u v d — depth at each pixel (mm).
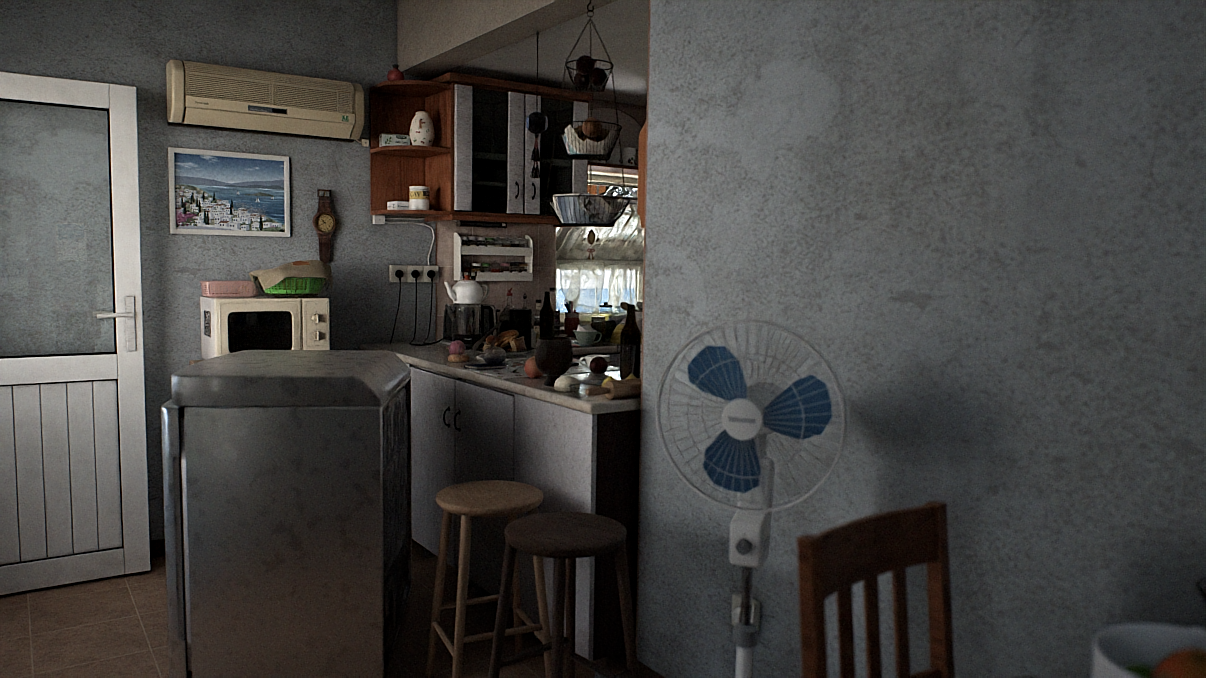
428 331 4387
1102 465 1517
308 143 3972
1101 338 1510
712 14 2303
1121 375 1485
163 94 3615
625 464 2633
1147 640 1004
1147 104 1435
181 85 3487
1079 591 1557
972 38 1691
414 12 3990
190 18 3650
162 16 3589
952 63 1728
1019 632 1654
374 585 2574
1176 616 1426
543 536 2190
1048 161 1576
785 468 2144
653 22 2511
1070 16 1533
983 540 1710
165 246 3667
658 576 2586
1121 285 1480
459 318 4008
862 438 1946
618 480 2622
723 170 2290
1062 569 1581
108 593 3328
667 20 2458
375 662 2595
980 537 1715
